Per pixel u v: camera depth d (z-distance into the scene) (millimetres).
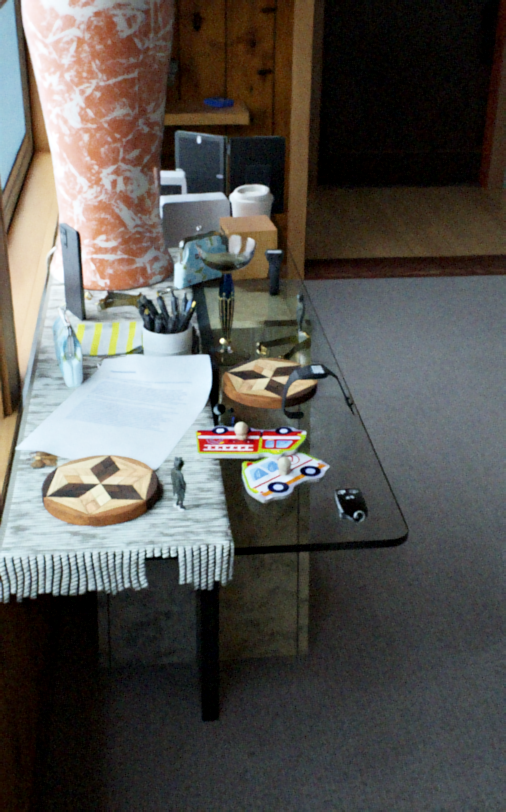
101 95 1830
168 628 2153
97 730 2022
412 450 3020
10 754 1575
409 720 2059
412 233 4858
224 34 3814
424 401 3303
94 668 2177
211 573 1242
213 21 3789
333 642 2261
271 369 1655
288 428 1478
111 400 1580
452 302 4076
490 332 3813
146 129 1904
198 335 1809
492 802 1885
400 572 2491
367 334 3778
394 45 5257
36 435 1479
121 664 2181
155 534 1254
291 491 1344
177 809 1857
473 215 5128
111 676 2156
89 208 1945
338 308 4001
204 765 1948
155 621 2141
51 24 1778
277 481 1366
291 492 1344
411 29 5232
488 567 2516
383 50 5262
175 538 1242
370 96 5358
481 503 2771
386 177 5555
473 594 2421
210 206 2211
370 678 2163
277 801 1877
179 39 3805
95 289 1990
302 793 1894
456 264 4443
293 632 2196
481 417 3212
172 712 2067
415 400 3308
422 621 2330
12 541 1237
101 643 2150
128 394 1596
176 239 2223
